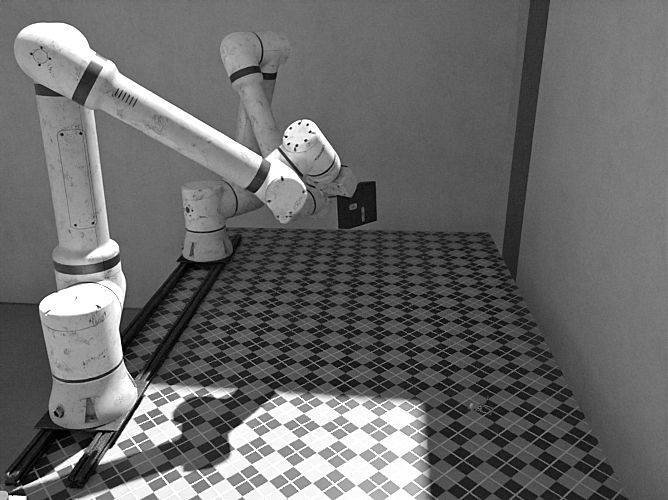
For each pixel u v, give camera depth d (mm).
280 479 1262
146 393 1556
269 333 1849
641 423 1340
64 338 1306
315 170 1561
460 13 2940
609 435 1529
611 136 1586
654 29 1350
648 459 1301
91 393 1363
